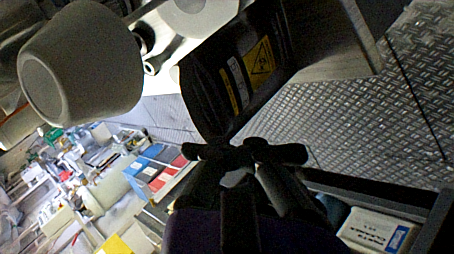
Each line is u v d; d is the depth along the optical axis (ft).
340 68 1.205
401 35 3.095
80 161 11.882
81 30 1.082
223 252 0.358
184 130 8.182
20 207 16.666
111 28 1.094
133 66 1.111
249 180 0.679
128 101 1.197
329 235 0.391
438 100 3.151
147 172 8.629
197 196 0.540
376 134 3.898
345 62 1.176
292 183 0.508
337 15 1.104
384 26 1.186
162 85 2.460
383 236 3.617
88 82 1.041
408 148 3.672
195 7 1.597
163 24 1.987
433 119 3.285
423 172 3.687
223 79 1.050
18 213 14.741
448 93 3.050
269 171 0.538
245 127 5.981
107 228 9.958
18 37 4.890
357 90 3.777
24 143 22.504
